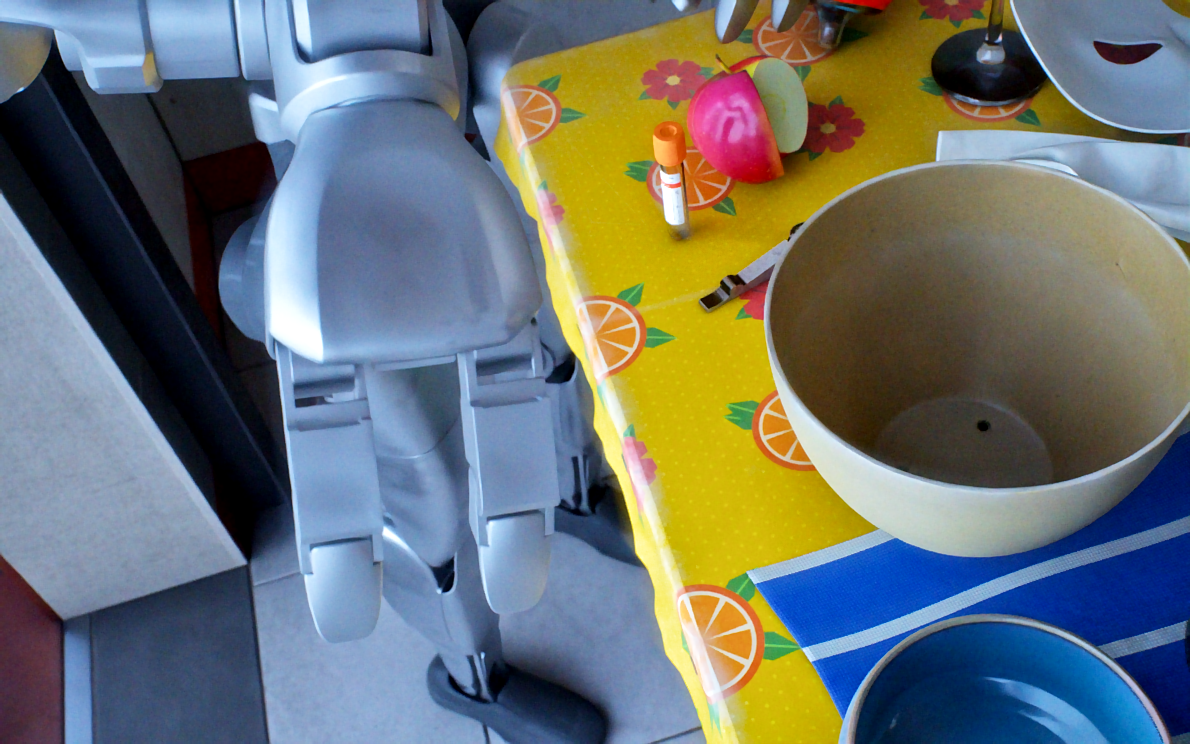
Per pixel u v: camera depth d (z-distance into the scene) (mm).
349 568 420
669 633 656
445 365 923
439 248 411
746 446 666
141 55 456
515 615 1468
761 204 766
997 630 526
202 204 1914
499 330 411
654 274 743
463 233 414
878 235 625
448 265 410
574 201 785
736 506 645
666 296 732
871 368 651
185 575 1536
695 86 834
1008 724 543
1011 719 543
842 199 599
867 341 647
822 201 762
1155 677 568
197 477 1433
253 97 858
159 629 1512
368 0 427
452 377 933
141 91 478
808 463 655
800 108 767
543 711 1357
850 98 811
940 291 646
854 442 639
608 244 761
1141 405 584
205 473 1472
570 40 1866
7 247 1121
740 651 599
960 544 539
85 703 1466
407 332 402
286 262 402
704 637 605
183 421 1442
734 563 626
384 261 405
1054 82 728
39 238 1137
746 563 626
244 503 1574
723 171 758
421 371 899
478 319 408
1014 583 602
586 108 834
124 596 1534
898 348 655
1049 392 637
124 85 464
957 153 745
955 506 505
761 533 634
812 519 636
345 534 408
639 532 687
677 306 727
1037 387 642
